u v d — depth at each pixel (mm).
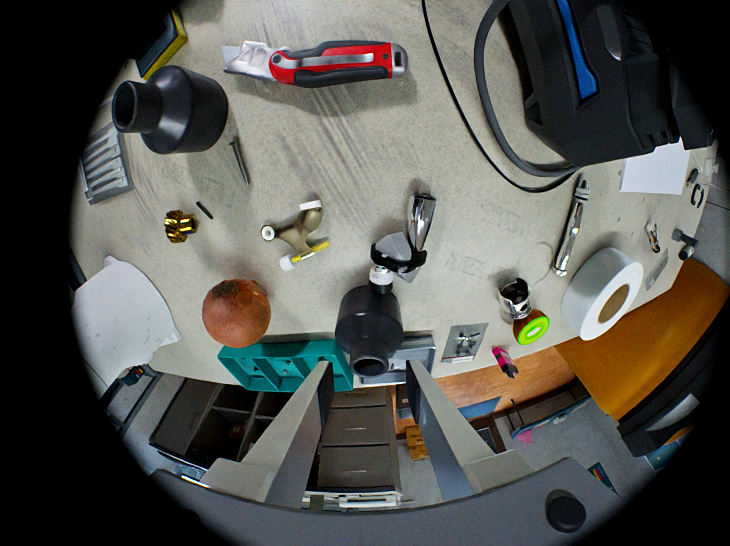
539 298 271
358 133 157
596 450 1533
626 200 215
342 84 137
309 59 105
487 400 2154
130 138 107
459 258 222
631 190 206
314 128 150
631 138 75
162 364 268
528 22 82
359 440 981
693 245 221
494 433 2213
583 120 93
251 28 98
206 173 148
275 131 145
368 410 1165
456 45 128
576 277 258
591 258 248
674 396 305
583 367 773
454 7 111
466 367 324
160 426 742
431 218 173
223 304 149
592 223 225
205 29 85
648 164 187
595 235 235
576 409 2044
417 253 190
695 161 192
